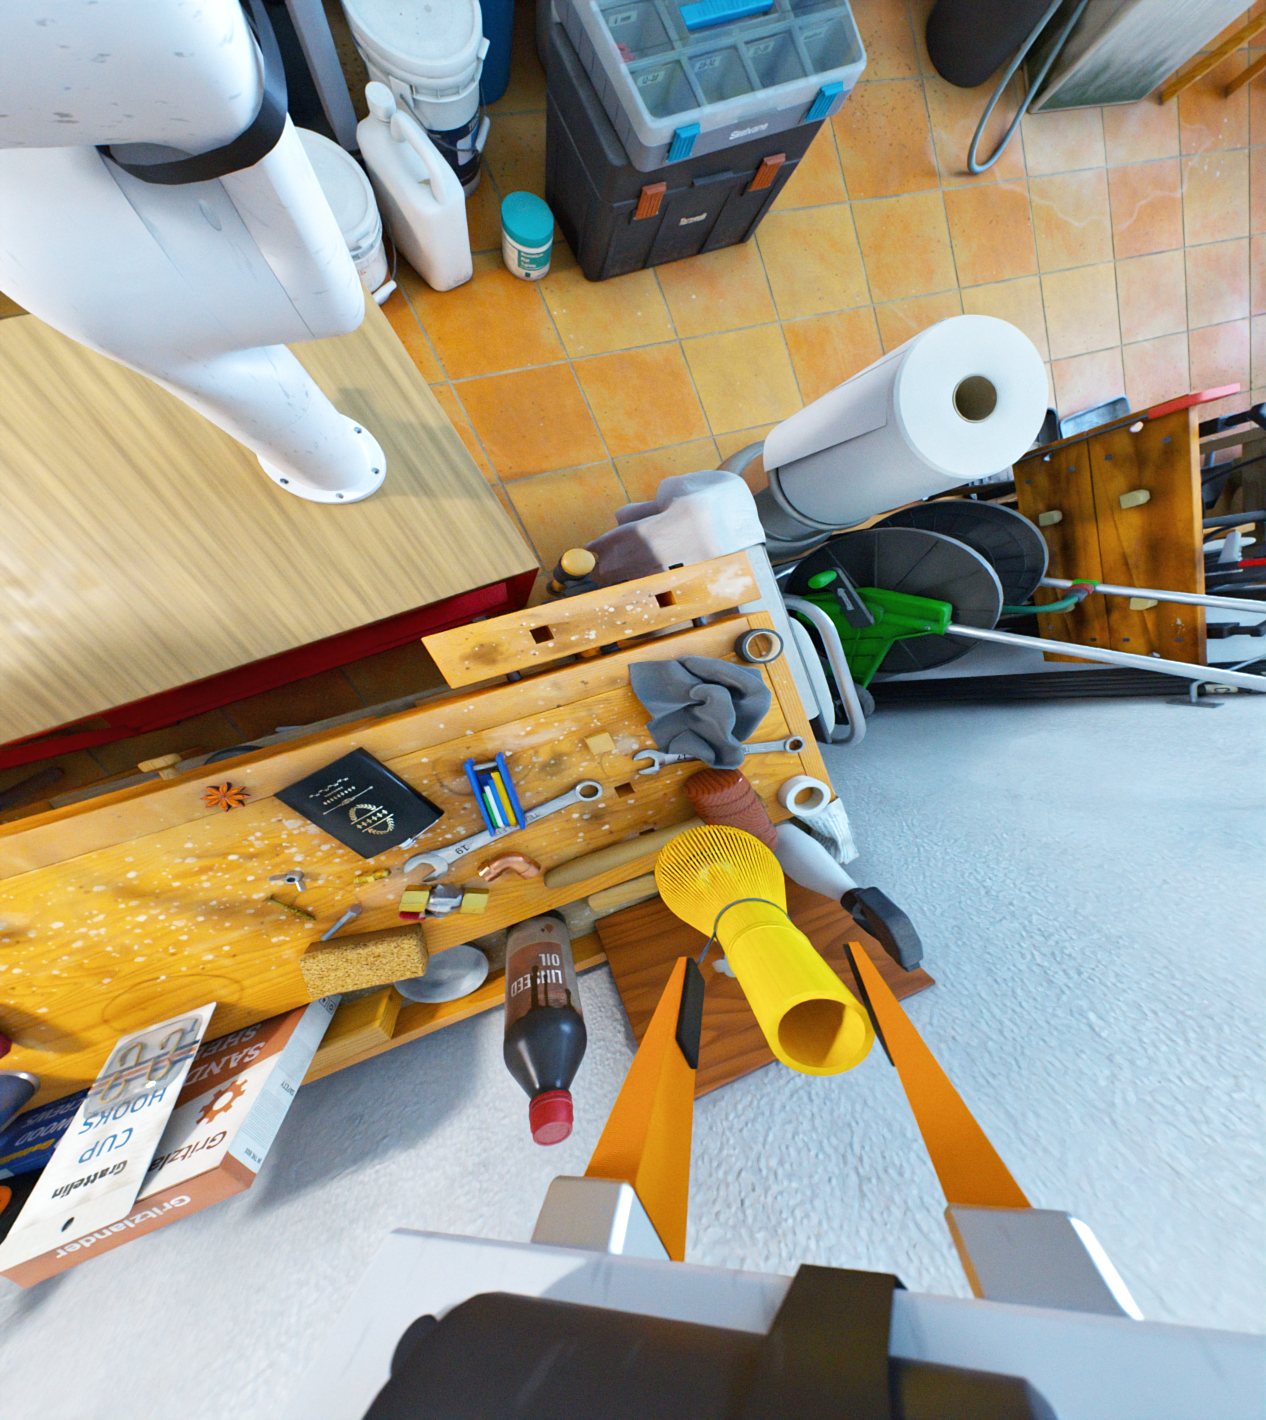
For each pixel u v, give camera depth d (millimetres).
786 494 726
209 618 496
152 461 456
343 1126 457
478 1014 548
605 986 538
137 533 465
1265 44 1397
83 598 467
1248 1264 241
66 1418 307
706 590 470
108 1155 347
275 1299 336
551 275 1096
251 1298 340
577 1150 379
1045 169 1322
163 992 431
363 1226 368
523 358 1121
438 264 973
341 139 884
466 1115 434
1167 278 1497
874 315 1301
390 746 431
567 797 475
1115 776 651
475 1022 538
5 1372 338
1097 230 1402
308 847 433
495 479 1165
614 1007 506
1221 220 1497
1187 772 620
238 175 187
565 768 476
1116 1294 52
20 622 459
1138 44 1155
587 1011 511
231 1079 404
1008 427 537
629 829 510
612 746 467
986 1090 342
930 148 1235
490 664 435
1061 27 1157
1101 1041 352
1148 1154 289
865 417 537
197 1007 442
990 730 890
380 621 563
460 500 527
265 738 815
